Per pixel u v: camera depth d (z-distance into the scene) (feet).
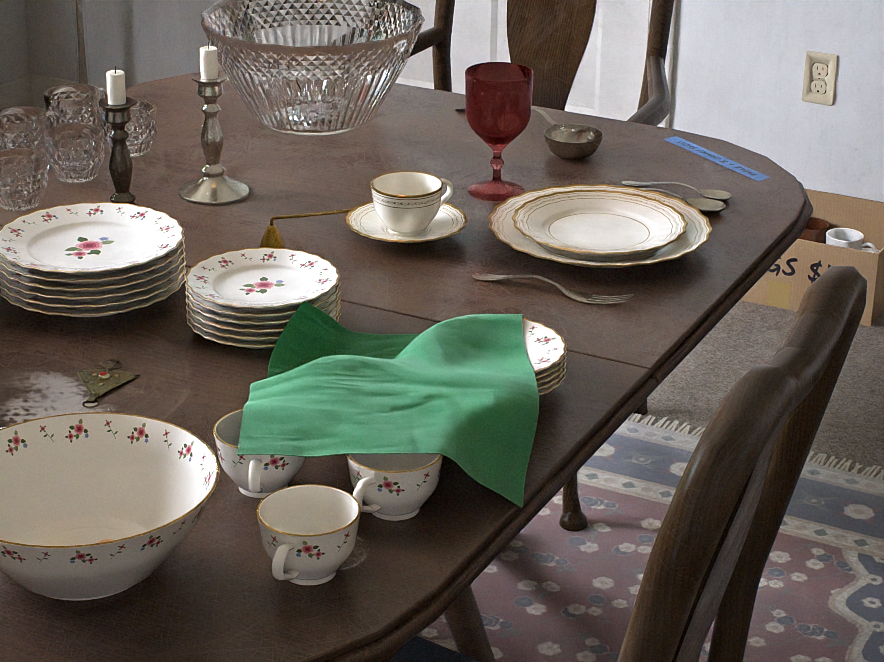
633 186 8.359
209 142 8.087
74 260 7.045
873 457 11.441
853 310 5.266
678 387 12.261
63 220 7.348
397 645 5.246
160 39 16.383
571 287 7.350
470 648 8.719
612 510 10.795
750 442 4.569
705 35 14.128
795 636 9.673
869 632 9.713
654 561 4.622
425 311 7.132
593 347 6.864
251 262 7.059
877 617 9.838
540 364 6.388
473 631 8.731
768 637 9.662
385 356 6.764
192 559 5.535
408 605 5.329
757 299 13.459
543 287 7.347
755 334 13.006
